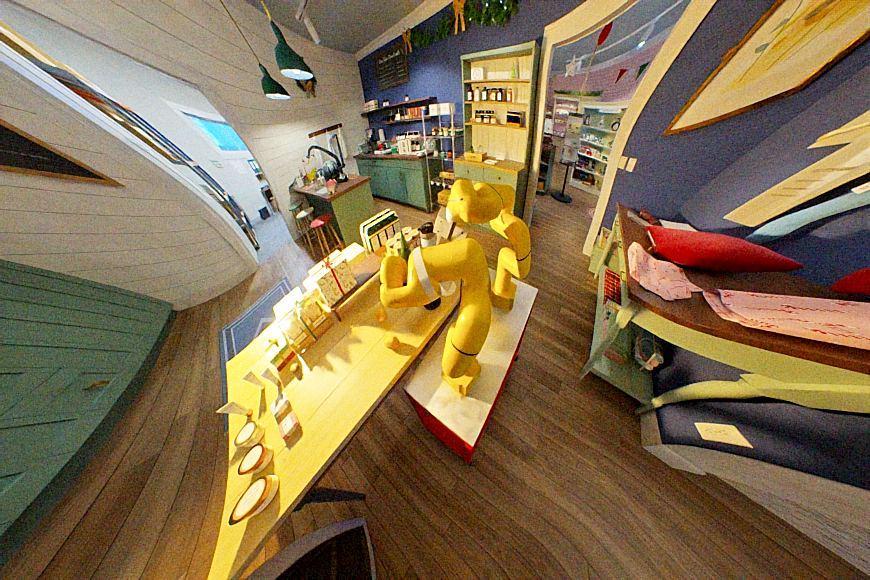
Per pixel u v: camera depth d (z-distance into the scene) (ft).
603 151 12.082
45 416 4.183
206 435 4.040
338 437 1.965
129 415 4.631
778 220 2.942
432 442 4.104
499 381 2.595
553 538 2.691
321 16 6.603
